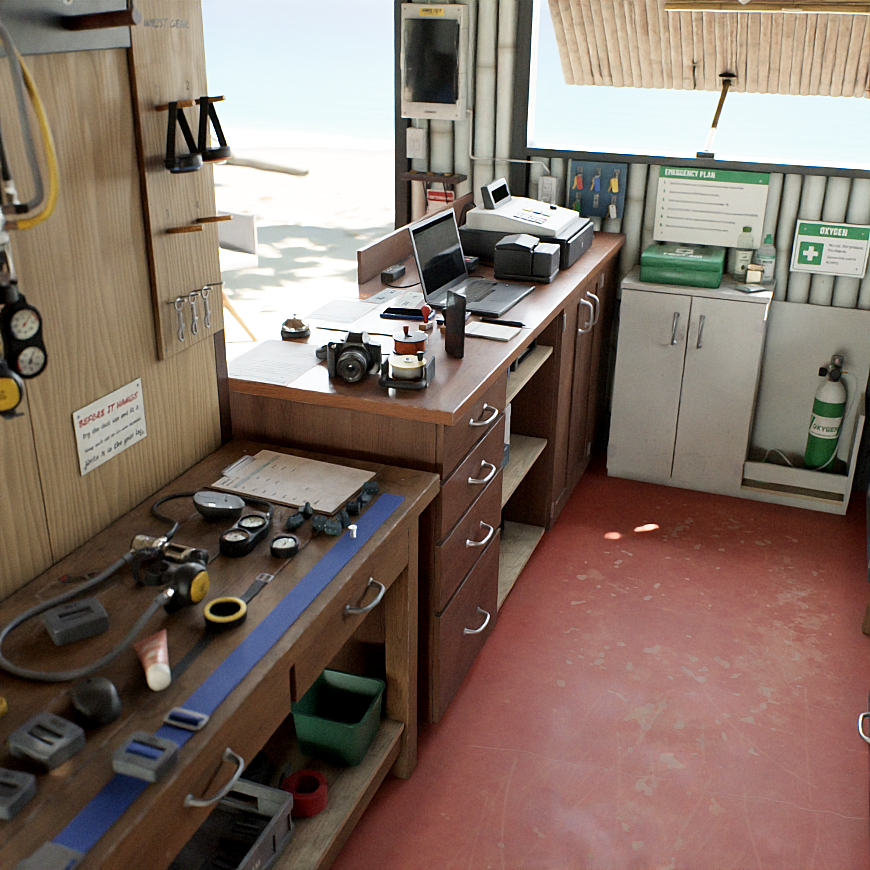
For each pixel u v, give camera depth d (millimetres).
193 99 2124
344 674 2484
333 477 2295
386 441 2424
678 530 3806
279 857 2128
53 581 1892
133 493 2161
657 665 3046
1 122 1664
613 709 2858
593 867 2345
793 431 4105
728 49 4019
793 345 3980
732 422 3905
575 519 3875
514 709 2853
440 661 2622
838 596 3405
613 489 4110
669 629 3218
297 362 2611
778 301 3939
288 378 2505
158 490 2246
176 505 2172
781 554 3654
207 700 1581
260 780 2288
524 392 3483
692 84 4194
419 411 2350
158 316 2129
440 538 2475
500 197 3656
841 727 2800
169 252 2127
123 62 1921
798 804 2534
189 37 2079
